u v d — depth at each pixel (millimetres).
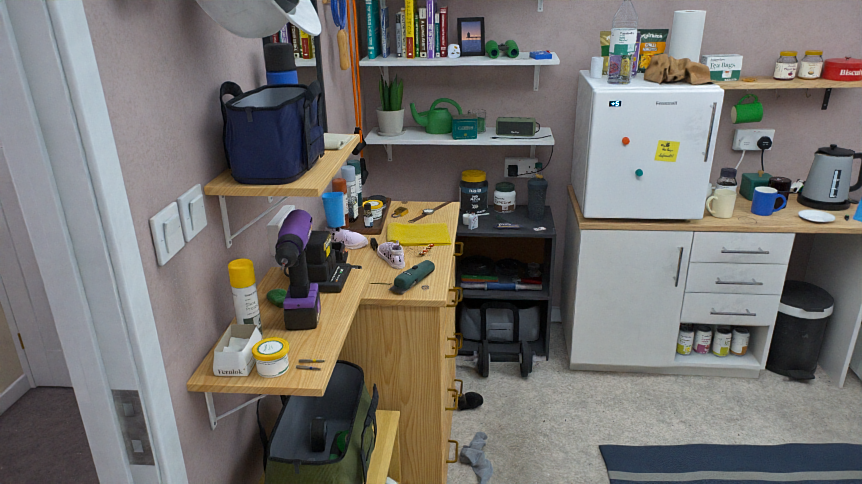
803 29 2593
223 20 1151
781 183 2548
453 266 2296
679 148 2342
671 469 2277
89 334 998
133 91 1019
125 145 999
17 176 914
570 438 2438
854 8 2548
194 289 1239
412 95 2845
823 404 2603
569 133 2845
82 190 913
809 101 2699
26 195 925
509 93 2800
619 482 2217
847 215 2480
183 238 1190
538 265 3017
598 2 2622
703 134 2314
